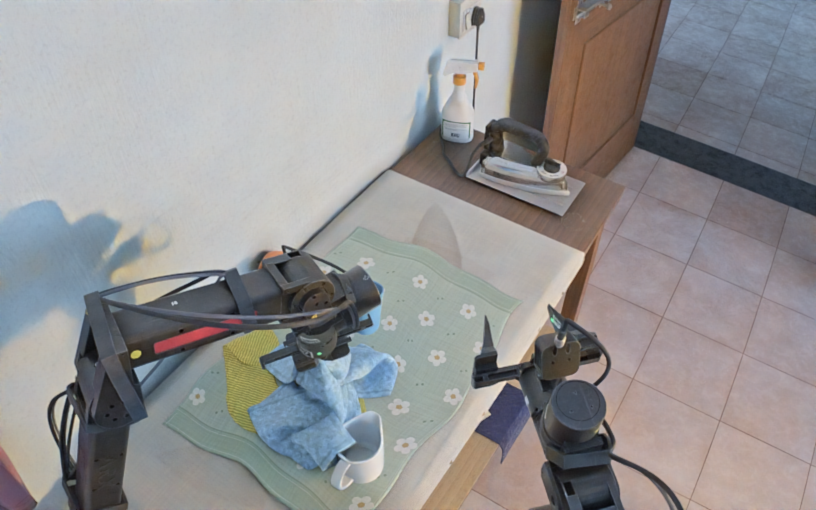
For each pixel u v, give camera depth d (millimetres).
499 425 1650
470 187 1512
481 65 1479
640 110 2722
